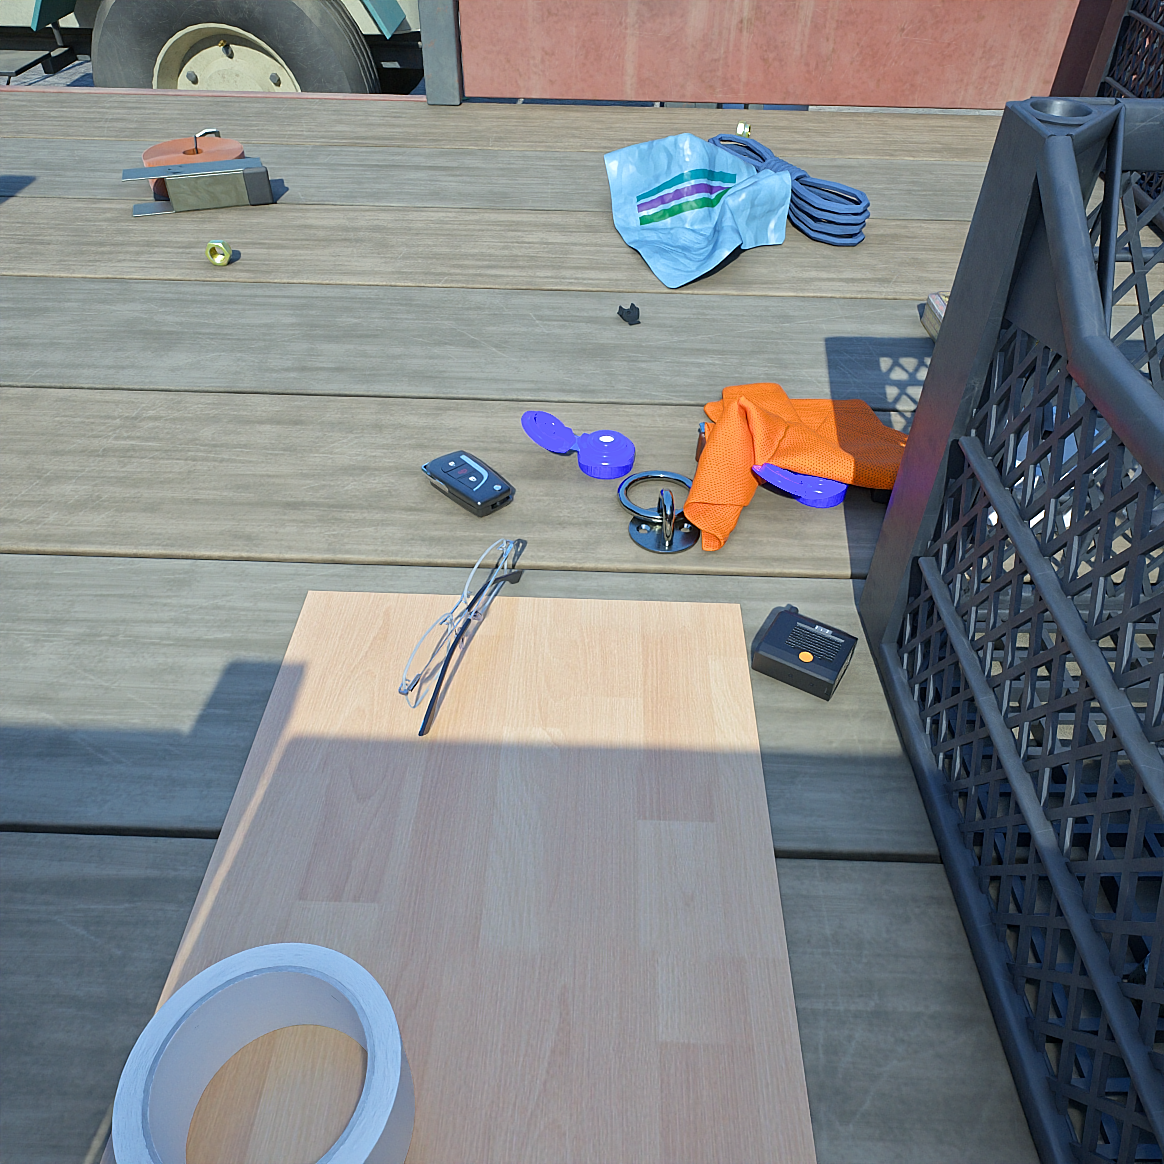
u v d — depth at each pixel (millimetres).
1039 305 375
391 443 726
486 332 863
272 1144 364
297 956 370
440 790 487
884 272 972
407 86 3630
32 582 602
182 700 531
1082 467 344
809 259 994
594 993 410
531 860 458
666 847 464
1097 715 516
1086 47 1333
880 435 736
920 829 475
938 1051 395
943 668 471
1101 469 514
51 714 522
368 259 978
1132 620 312
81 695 533
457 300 910
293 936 427
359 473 696
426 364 817
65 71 4109
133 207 1070
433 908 438
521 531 648
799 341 858
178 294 912
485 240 1019
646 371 814
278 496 674
